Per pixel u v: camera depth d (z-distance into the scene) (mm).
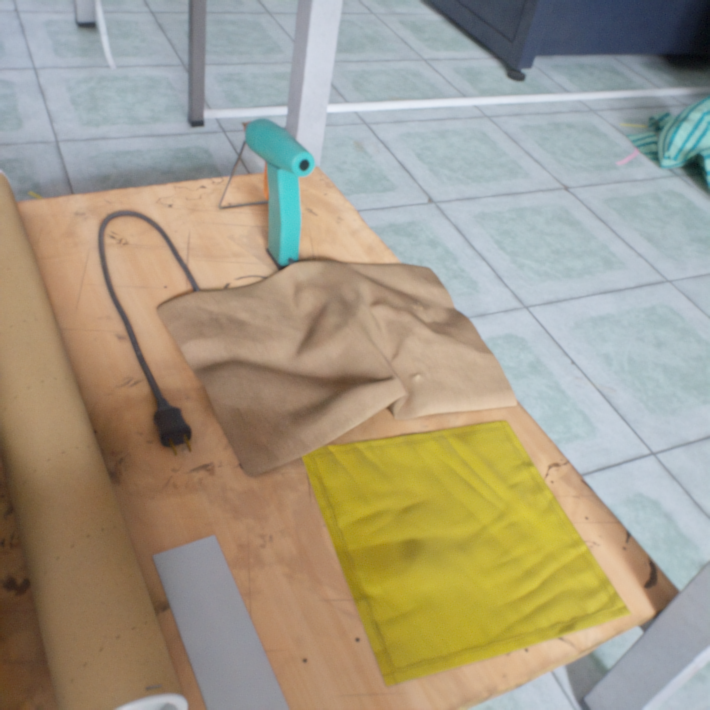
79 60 1525
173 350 712
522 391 997
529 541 611
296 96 945
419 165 1417
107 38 1517
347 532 591
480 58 1881
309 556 571
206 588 538
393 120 1543
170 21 1749
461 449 674
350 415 649
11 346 592
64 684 425
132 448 620
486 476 655
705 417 1015
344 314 731
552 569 595
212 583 541
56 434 535
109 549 480
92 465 531
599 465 920
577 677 713
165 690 426
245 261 831
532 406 979
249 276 813
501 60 1892
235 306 760
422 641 534
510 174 1447
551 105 1728
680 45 1938
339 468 637
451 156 1464
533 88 1787
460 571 581
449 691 511
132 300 755
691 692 720
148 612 465
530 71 1867
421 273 865
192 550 558
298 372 713
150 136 1344
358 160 1395
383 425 682
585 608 574
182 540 565
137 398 661
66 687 423
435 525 609
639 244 1326
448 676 519
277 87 1574
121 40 1628
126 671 422
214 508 590
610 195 1446
